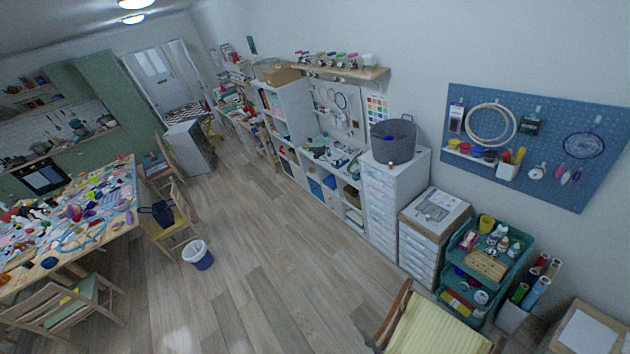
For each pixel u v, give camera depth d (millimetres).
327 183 2659
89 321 2438
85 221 2265
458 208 1656
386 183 1697
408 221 1705
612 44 835
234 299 2306
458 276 1662
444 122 1517
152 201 3972
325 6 1864
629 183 979
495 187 1486
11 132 4275
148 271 2804
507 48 1089
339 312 2017
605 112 918
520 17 999
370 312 1966
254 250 2723
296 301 2167
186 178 4331
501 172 1299
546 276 1312
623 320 1257
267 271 2474
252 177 3901
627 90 860
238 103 4647
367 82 1920
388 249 2203
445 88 1426
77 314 2040
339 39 1926
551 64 995
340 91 2224
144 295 2552
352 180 2157
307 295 2189
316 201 3141
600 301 1308
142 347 2122
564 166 1117
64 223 2620
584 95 960
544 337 1541
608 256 1171
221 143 5198
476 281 1547
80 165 4617
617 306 1248
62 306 1921
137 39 4788
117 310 2474
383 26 1548
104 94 4410
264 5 2563
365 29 1673
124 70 4775
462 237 1576
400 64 1591
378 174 1678
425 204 1740
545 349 1308
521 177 1303
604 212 1098
